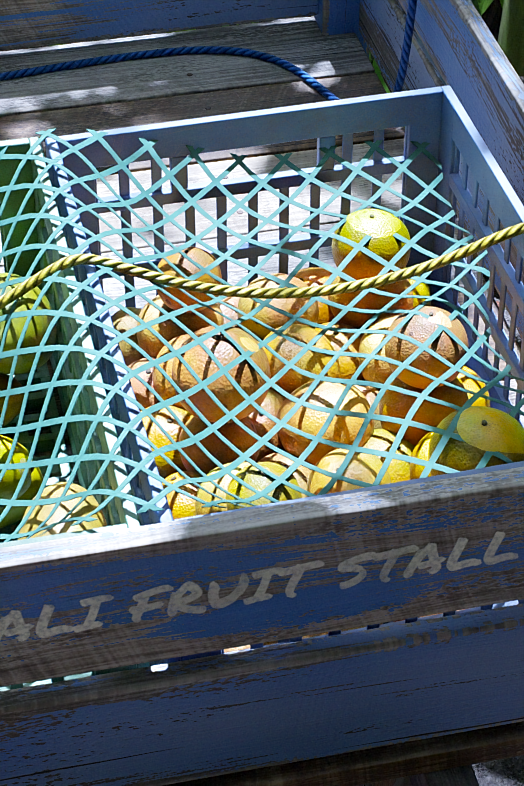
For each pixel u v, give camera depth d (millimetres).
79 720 1276
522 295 1516
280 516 1208
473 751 1382
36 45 2084
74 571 1191
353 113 1618
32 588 1192
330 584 1248
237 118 1594
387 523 1225
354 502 1218
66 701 1262
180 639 1249
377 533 1228
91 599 1208
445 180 1658
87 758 1301
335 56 2095
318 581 1244
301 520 1207
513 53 2699
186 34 2131
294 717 1321
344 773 1365
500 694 1355
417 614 1284
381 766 1370
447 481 1232
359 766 1367
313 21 2152
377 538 1231
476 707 1358
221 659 1287
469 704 1354
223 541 1203
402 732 1357
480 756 1387
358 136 1977
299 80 2064
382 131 1640
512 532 1255
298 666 1290
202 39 2122
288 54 2099
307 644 1297
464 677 1335
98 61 2077
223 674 1279
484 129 1739
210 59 2091
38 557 1181
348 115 1618
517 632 1318
